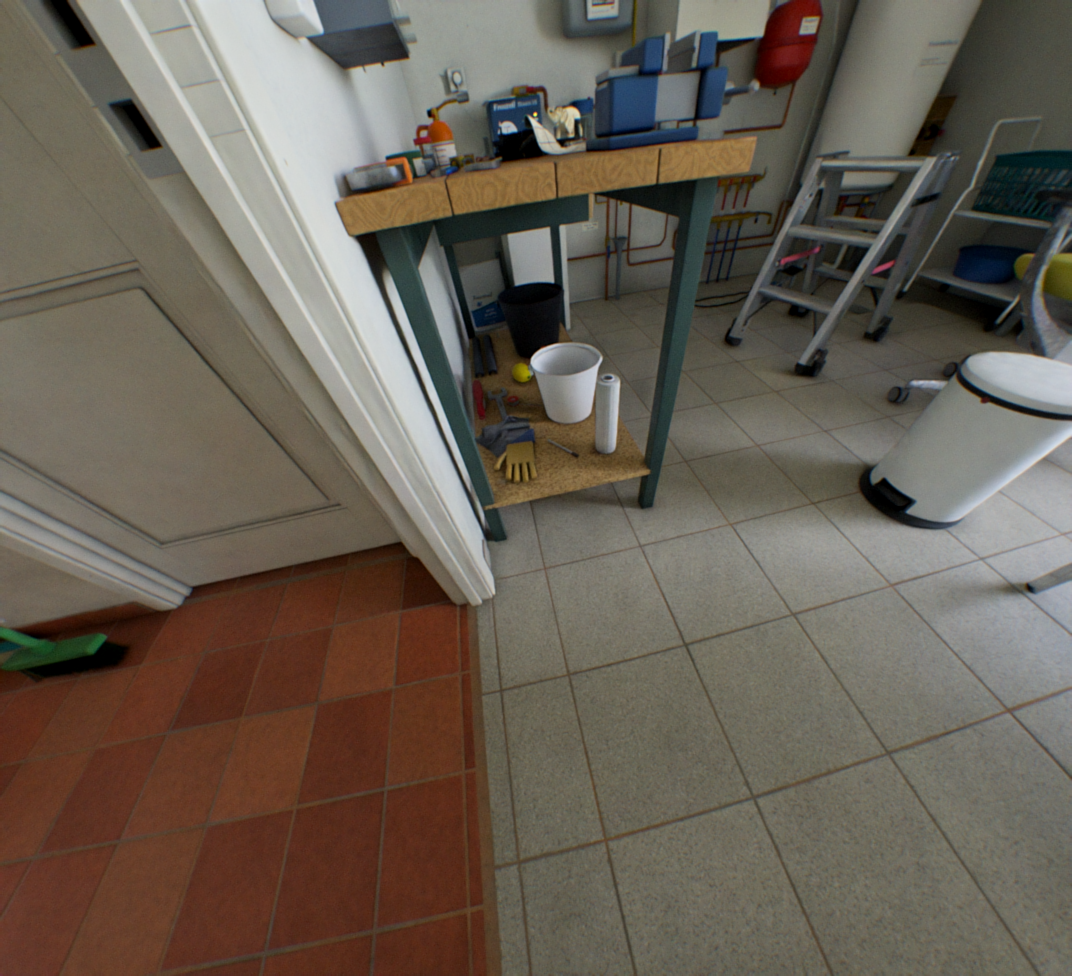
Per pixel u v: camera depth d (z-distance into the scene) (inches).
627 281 95.57
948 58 55.51
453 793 25.86
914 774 23.21
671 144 19.03
